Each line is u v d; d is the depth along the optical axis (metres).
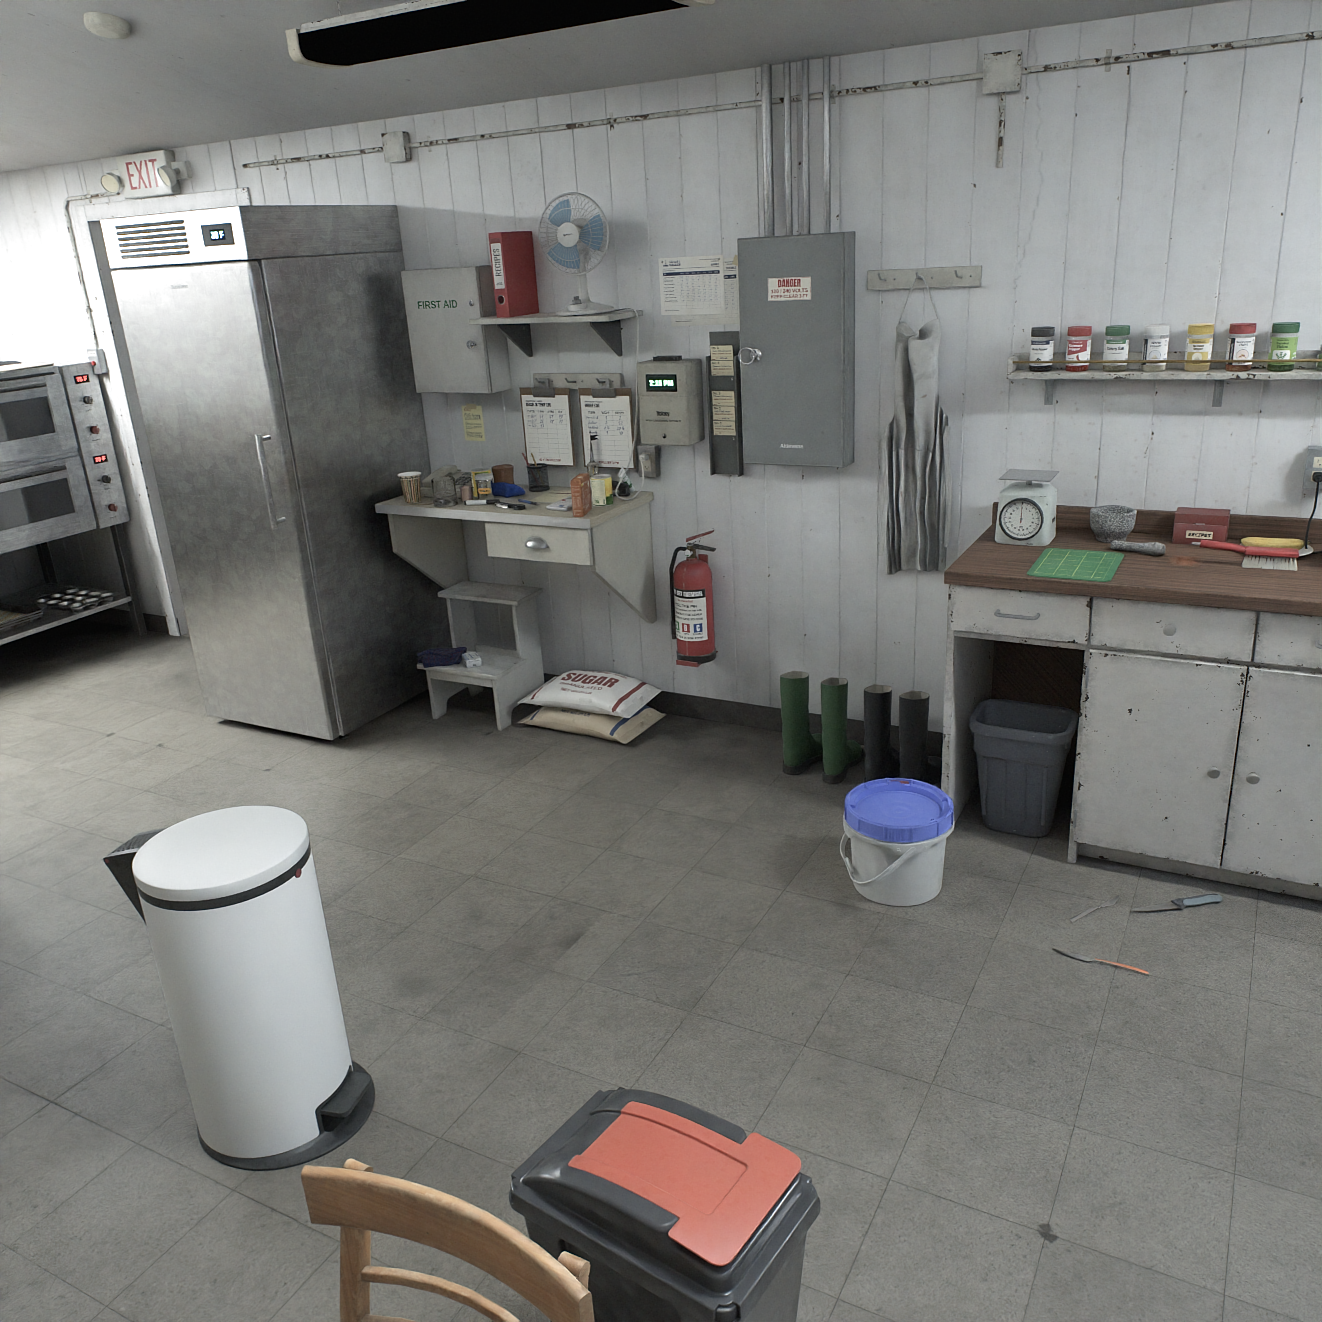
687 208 3.829
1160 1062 2.547
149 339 4.156
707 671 4.427
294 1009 2.344
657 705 4.599
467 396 4.536
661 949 3.066
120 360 5.463
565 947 3.101
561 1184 1.690
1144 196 3.174
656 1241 1.591
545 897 3.346
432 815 3.879
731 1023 2.760
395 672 4.708
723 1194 1.641
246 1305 2.091
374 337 4.364
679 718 4.540
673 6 2.716
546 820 3.796
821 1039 2.686
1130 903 3.139
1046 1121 2.401
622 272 4.025
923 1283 2.051
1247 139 3.015
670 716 4.563
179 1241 2.238
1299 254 3.046
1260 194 3.042
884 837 3.099
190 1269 2.174
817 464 3.796
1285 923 3.010
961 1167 2.297
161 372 4.185
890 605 3.961
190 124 4.491
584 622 4.638
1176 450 3.354
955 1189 2.246
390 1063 2.696
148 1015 2.926
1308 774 2.930
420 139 4.239
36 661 5.701
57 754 4.569
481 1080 2.622
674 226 3.873
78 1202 2.348
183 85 4.034
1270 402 3.196
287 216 3.923
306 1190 1.340
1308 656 2.836
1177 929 3.013
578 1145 1.780
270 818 2.409
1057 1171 2.273
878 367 3.698
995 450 3.608
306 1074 2.401
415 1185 1.304
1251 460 3.268
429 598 4.842
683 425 3.966
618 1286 1.708
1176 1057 2.559
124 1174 2.413
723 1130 1.747
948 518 3.711
